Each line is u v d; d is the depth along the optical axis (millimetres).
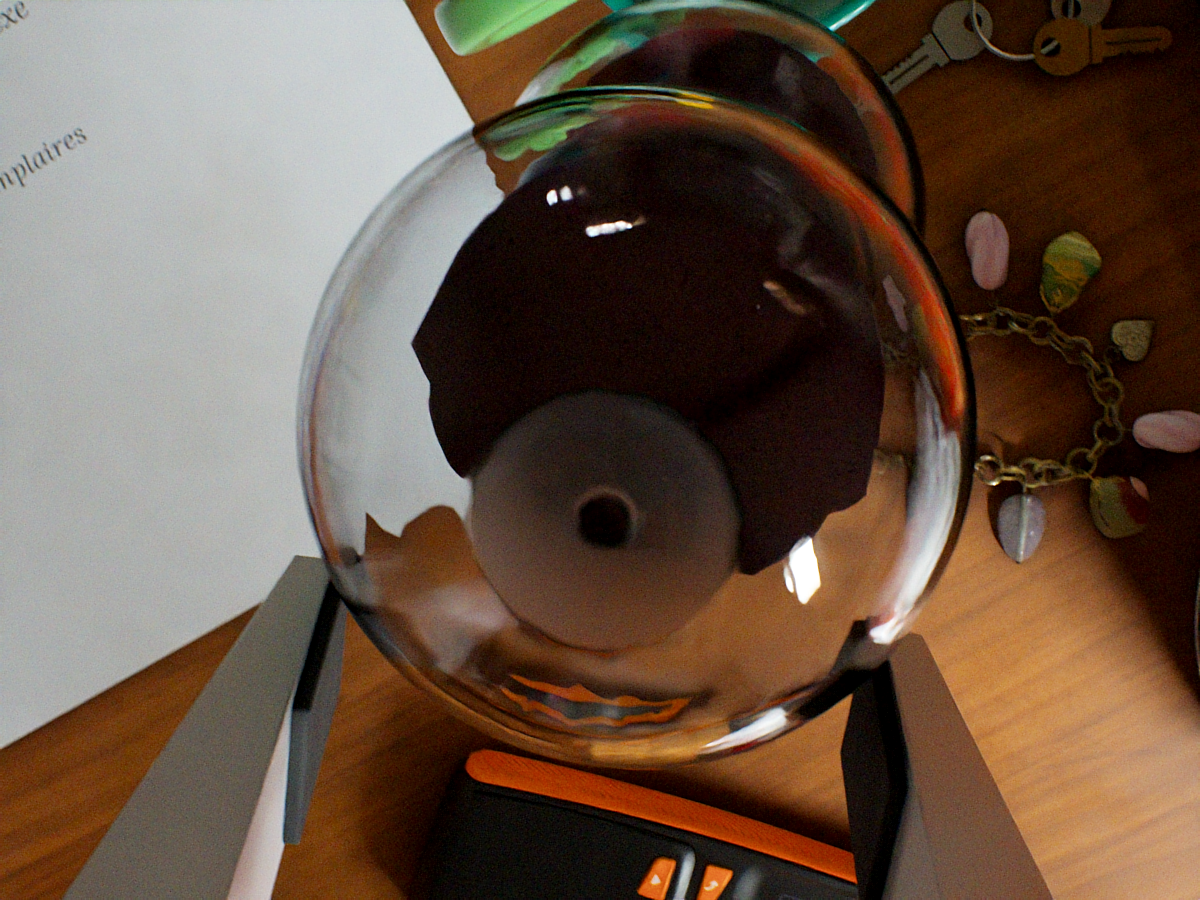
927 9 557
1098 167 563
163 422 576
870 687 240
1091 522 581
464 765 584
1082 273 559
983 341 572
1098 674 588
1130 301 570
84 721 595
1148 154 563
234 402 575
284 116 561
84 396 575
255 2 556
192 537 582
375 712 594
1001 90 560
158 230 567
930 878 204
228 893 185
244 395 575
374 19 556
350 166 563
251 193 565
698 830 575
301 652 226
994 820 213
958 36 556
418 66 558
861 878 231
